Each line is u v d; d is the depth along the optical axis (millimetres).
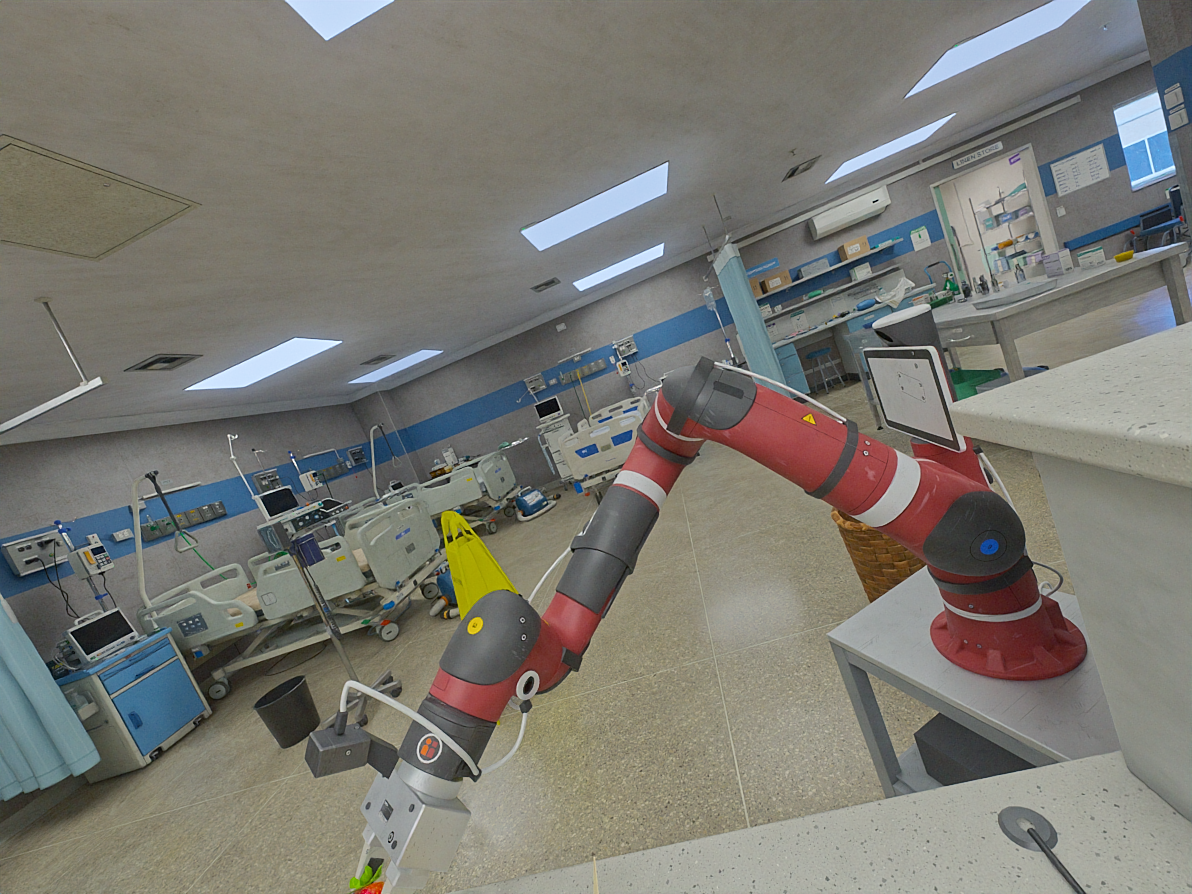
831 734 1390
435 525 7359
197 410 4839
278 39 1410
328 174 2083
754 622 2054
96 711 2966
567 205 3418
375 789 470
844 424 630
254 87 1533
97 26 1202
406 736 440
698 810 1320
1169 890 341
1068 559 391
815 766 1314
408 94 1812
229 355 3732
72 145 1491
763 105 3078
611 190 3444
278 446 5735
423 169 2317
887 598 1022
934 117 4886
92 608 3591
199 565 4409
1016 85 4922
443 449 7566
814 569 2279
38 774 2570
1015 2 3061
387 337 4957
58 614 3406
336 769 398
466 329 5993
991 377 2868
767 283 6361
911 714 1355
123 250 2057
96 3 1155
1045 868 377
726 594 2366
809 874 433
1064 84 5683
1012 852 394
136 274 2257
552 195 3160
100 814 2683
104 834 2452
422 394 7455
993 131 5988
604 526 681
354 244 2775
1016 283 2889
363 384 6873
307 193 2155
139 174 1696
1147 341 406
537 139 2445
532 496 5970
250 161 1835
